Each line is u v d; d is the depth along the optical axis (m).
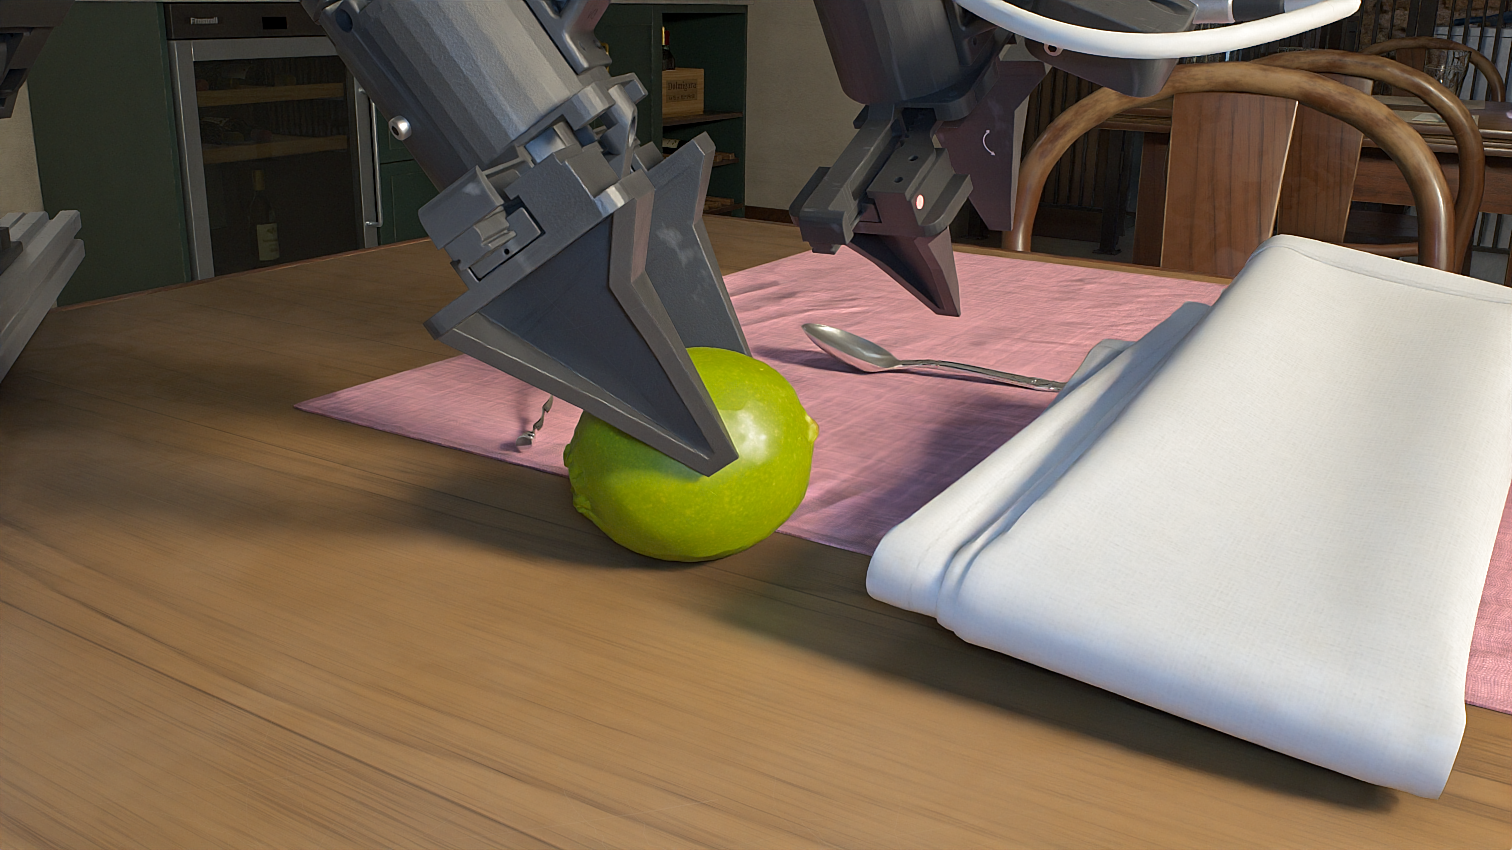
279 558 0.392
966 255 0.875
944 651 0.343
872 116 0.463
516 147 0.339
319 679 0.323
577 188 0.303
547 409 0.512
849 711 0.313
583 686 0.322
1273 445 0.355
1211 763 0.294
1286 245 0.455
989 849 0.263
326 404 0.535
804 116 5.404
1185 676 0.286
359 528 0.415
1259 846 0.264
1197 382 0.372
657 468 0.361
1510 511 0.442
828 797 0.279
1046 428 0.380
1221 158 1.197
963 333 0.668
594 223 0.304
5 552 0.391
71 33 3.236
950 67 0.450
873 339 0.653
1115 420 0.361
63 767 0.283
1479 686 0.326
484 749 0.294
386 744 0.296
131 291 3.368
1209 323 0.407
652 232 0.409
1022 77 0.502
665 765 0.290
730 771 0.288
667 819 0.271
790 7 5.313
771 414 0.371
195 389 0.556
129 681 0.320
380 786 0.280
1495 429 0.357
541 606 0.364
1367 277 0.442
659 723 0.307
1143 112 2.216
